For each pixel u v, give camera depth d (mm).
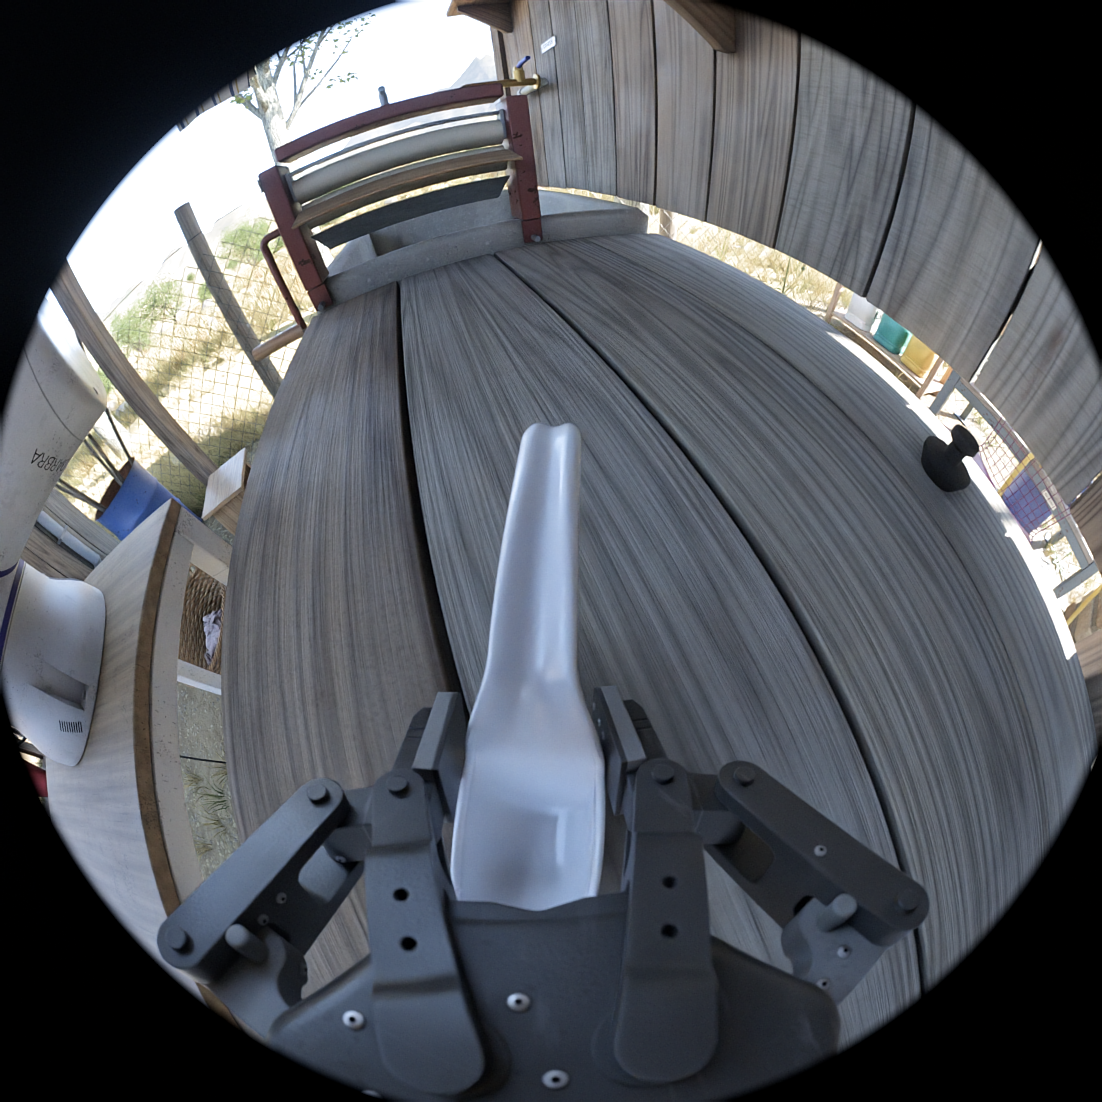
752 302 293
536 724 95
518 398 218
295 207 254
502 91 206
